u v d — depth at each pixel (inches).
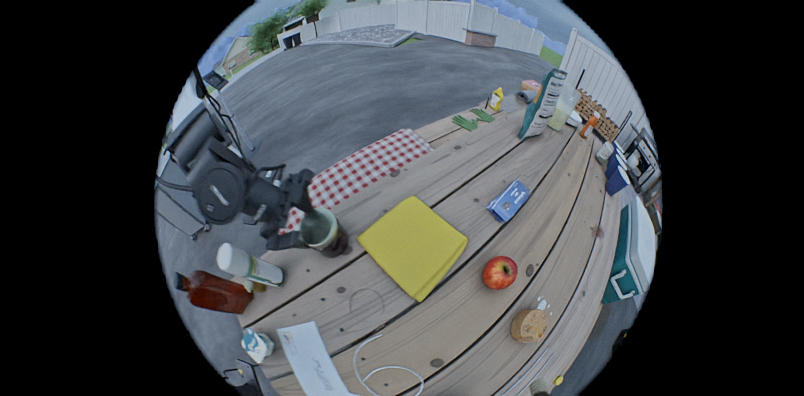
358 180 31.43
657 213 27.02
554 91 14.11
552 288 11.78
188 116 2.90
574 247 13.56
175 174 23.89
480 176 17.77
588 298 10.52
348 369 9.04
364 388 8.24
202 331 21.01
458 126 41.27
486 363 9.20
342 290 12.26
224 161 4.73
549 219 15.28
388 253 13.45
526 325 9.29
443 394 8.01
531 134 20.72
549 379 7.00
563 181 17.99
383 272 13.09
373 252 13.44
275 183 8.85
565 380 19.32
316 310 11.28
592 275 11.70
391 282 12.72
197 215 36.32
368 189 16.81
